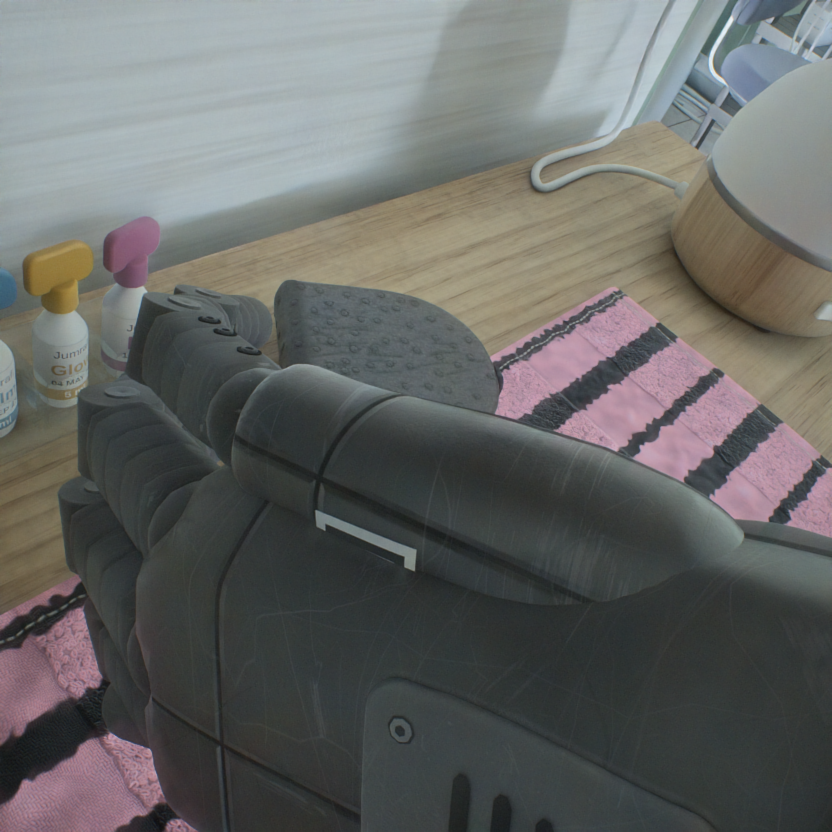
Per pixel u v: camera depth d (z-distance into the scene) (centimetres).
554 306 39.5
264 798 10.8
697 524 8.8
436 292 37.4
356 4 34.6
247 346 11.9
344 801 10.0
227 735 10.9
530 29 44.8
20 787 19.5
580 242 44.0
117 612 13.1
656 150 54.5
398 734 9.1
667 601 8.3
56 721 20.7
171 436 13.4
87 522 15.1
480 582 9.2
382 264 37.6
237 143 35.4
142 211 34.3
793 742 7.4
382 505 9.5
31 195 29.9
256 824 11.1
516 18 43.2
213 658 10.6
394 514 9.5
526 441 9.5
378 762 9.4
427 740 9.0
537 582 8.8
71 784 19.9
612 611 8.5
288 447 10.0
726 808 7.4
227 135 34.6
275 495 10.3
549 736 8.3
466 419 9.9
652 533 8.7
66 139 29.3
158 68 29.9
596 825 7.9
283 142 37.3
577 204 46.6
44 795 19.6
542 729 8.4
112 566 13.7
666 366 38.4
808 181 37.7
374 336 30.3
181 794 12.0
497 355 35.2
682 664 8.0
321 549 10.0
